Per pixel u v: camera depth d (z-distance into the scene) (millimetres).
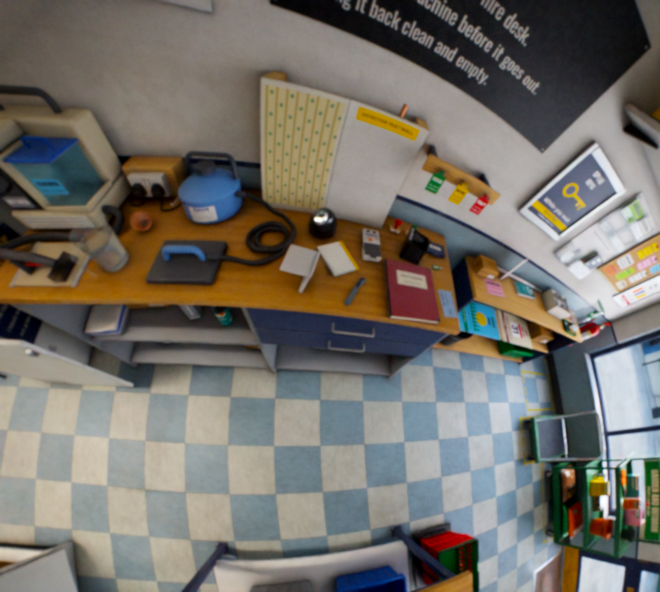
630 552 1489
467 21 184
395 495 1482
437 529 1514
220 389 1101
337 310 688
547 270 1285
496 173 676
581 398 2316
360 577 1015
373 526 1359
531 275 1352
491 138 530
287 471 1203
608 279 1270
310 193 622
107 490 590
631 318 1744
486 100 393
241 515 1003
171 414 914
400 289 795
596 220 822
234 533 952
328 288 687
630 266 1090
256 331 747
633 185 566
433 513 1577
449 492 1679
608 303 1610
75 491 465
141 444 775
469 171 678
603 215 779
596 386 2222
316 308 657
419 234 833
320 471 1297
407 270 833
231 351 1109
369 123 413
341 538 1245
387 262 797
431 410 1766
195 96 221
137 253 368
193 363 979
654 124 248
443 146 574
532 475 2174
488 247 1122
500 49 240
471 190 640
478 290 1139
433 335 957
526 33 190
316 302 658
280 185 556
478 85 349
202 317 794
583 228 895
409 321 808
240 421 1130
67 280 227
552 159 570
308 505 1210
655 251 896
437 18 182
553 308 1431
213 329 816
